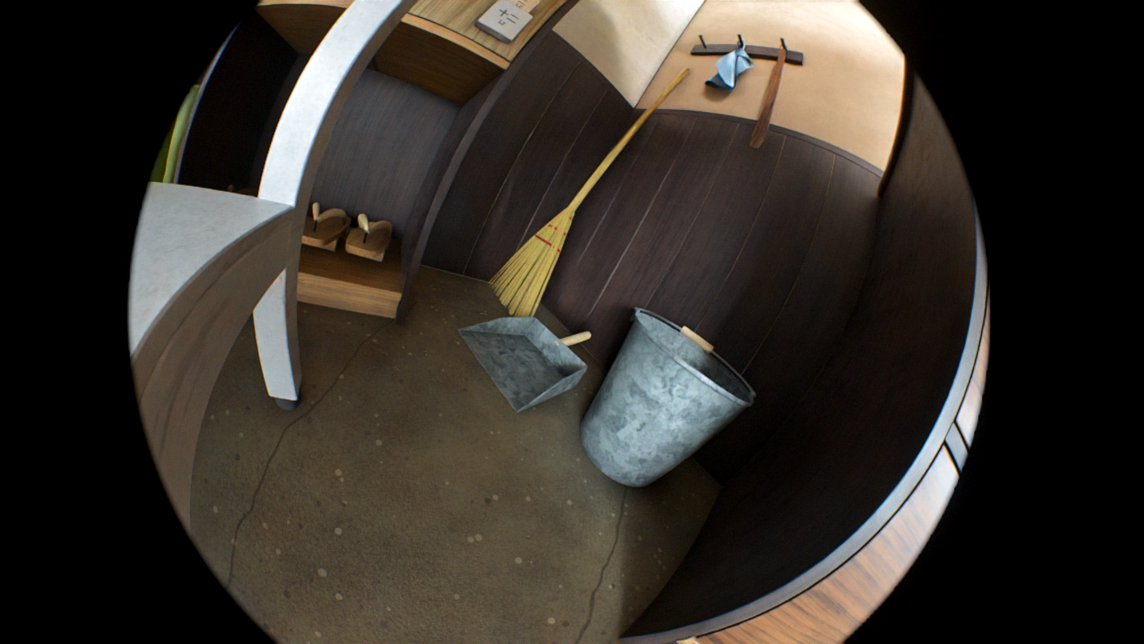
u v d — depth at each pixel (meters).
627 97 0.734
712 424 0.274
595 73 0.616
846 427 0.120
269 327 0.119
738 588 0.079
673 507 0.326
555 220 0.739
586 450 0.382
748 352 0.450
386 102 0.385
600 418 0.372
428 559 0.134
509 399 0.413
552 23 0.237
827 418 0.178
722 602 0.075
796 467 0.176
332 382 0.234
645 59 0.643
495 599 0.123
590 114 0.717
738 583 0.085
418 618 0.072
